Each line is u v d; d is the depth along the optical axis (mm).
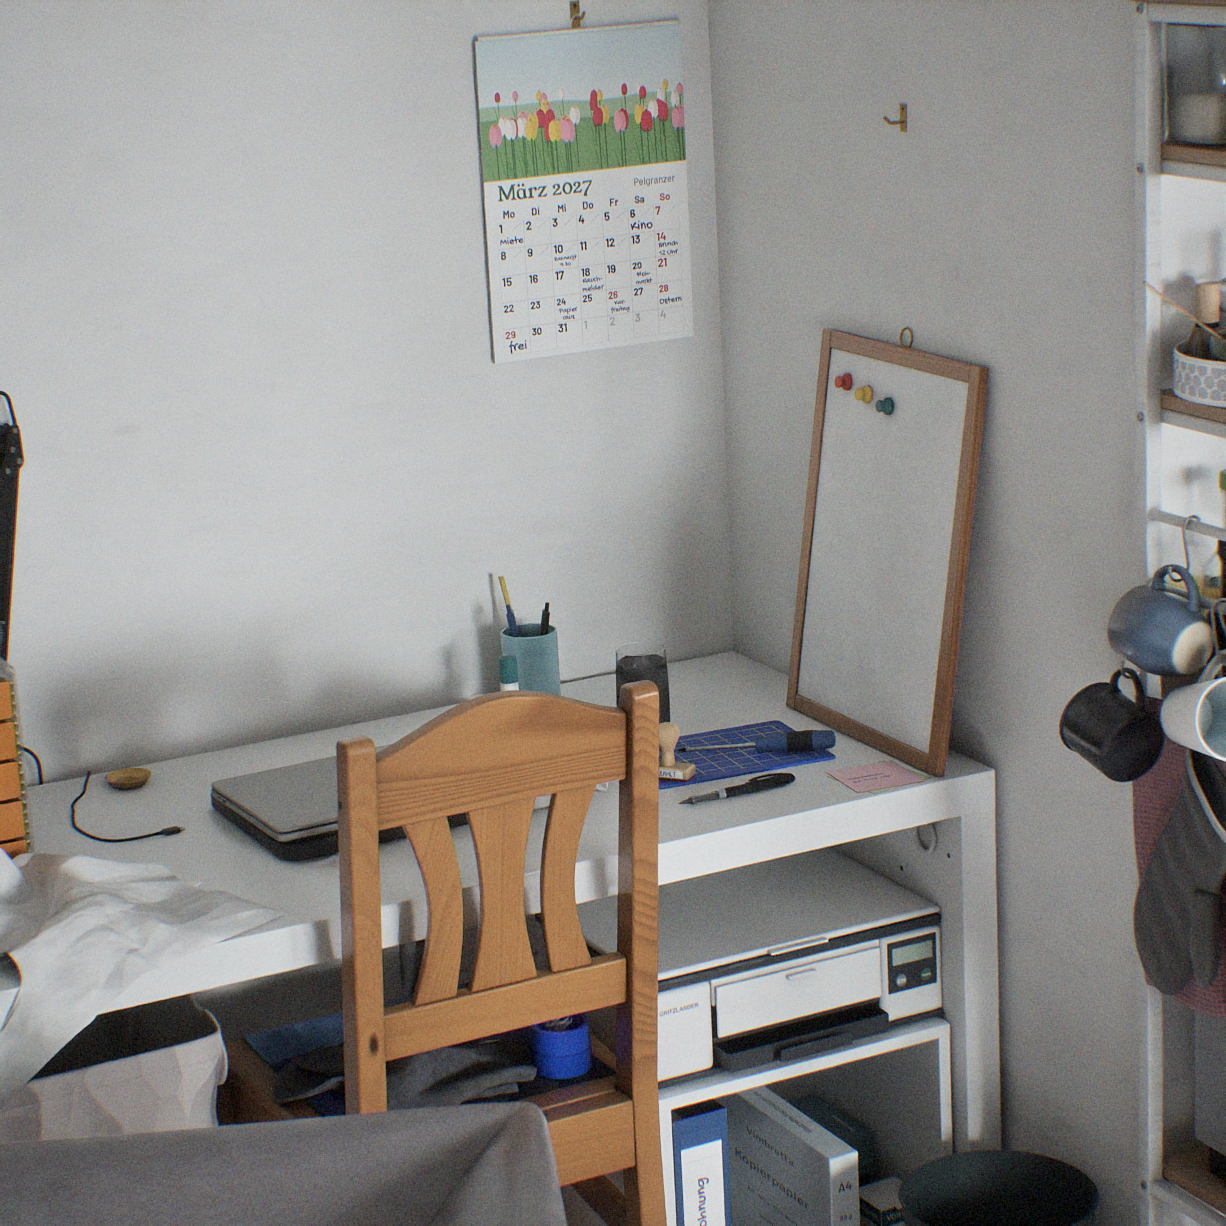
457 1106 2756
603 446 4029
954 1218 3638
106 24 3593
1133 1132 3492
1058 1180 3600
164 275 3693
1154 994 3338
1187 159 3060
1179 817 3163
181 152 3670
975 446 3507
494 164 3854
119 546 3742
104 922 3140
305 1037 3608
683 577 4132
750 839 3464
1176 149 3073
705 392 4085
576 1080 3447
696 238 4027
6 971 3129
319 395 3823
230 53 3672
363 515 3887
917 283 3608
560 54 3864
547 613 3911
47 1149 2713
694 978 3524
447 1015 3252
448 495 3938
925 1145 3766
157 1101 3323
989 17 3382
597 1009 3624
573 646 4074
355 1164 2695
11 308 3613
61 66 3579
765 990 3568
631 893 3306
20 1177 2683
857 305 3742
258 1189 2672
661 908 3708
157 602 3781
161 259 3687
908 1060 3769
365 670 3936
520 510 3992
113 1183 2677
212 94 3672
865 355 3707
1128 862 3409
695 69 3972
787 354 3921
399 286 3841
